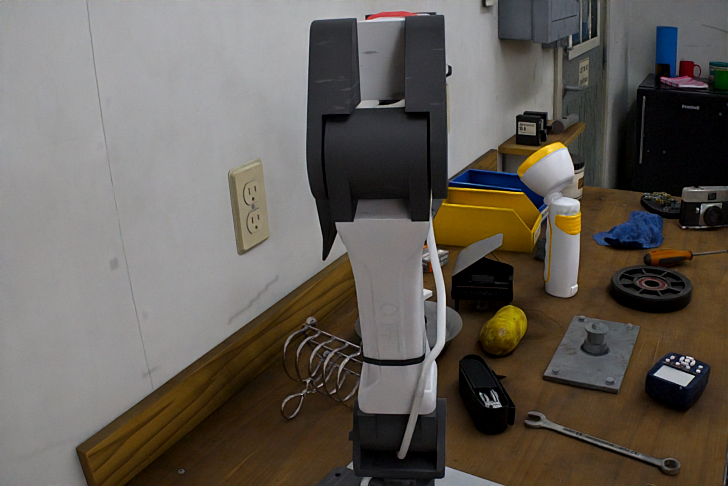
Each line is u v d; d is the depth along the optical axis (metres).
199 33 0.777
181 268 0.811
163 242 0.777
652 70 3.792
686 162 3.302
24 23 0.567
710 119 3.170
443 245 1.343
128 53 0.687
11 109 0.572
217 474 0.748
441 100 0.444
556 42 2.054
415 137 0.445
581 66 2.644
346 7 1.053
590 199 1.559
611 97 3.368
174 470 0.755
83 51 0.634
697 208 1.343
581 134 2.782
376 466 0.621
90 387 0.702
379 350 0.546
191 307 0.835
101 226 0.691
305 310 1.028
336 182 0.459
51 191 0.627
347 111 0.451
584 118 2.800
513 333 0.938
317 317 1.061
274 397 0.889
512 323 0.947
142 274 0.754
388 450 0.619
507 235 1.291
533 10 1.629
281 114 0.946
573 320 1.021
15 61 0.567
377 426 0.602
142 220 0.743
